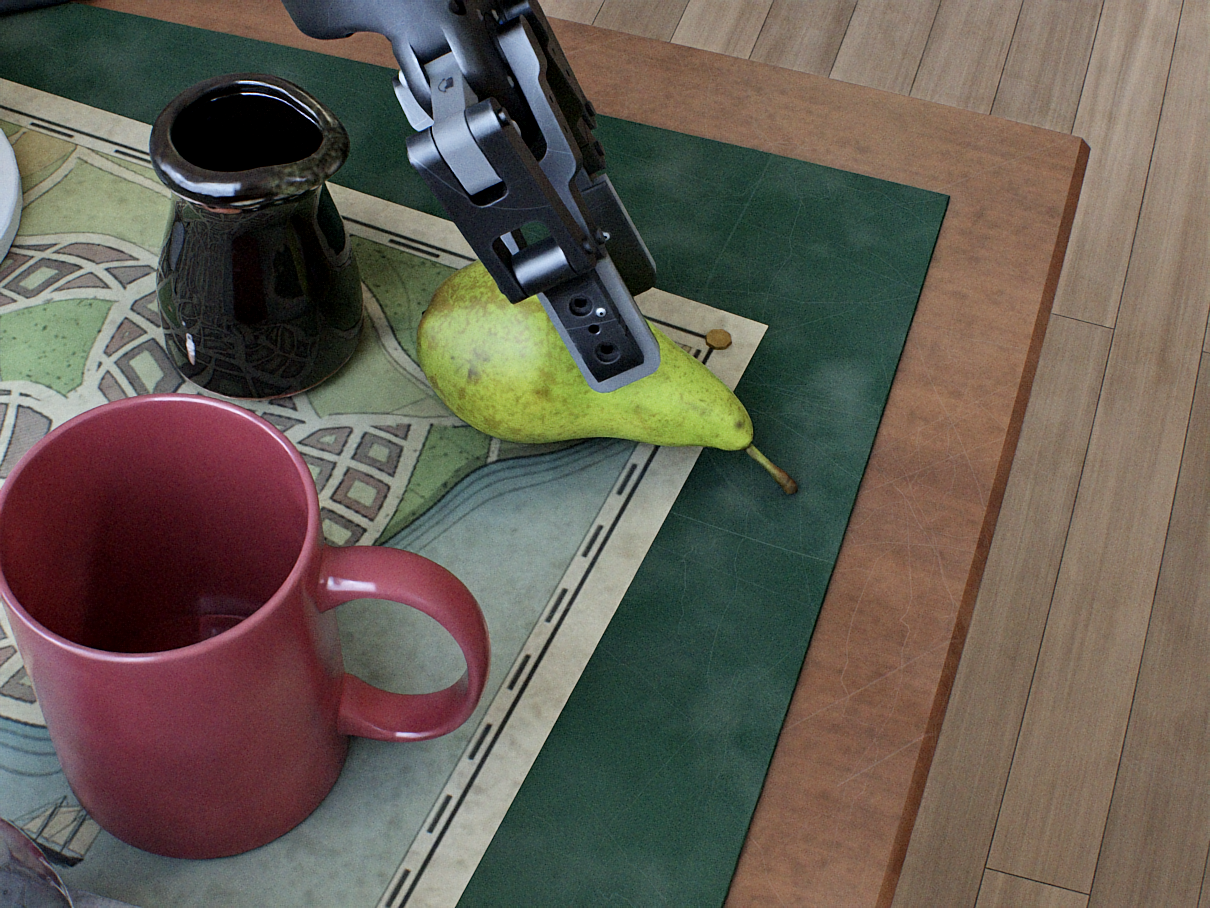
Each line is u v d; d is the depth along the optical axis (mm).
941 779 1299
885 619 626
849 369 683
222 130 642
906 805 588
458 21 560
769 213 725
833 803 588
